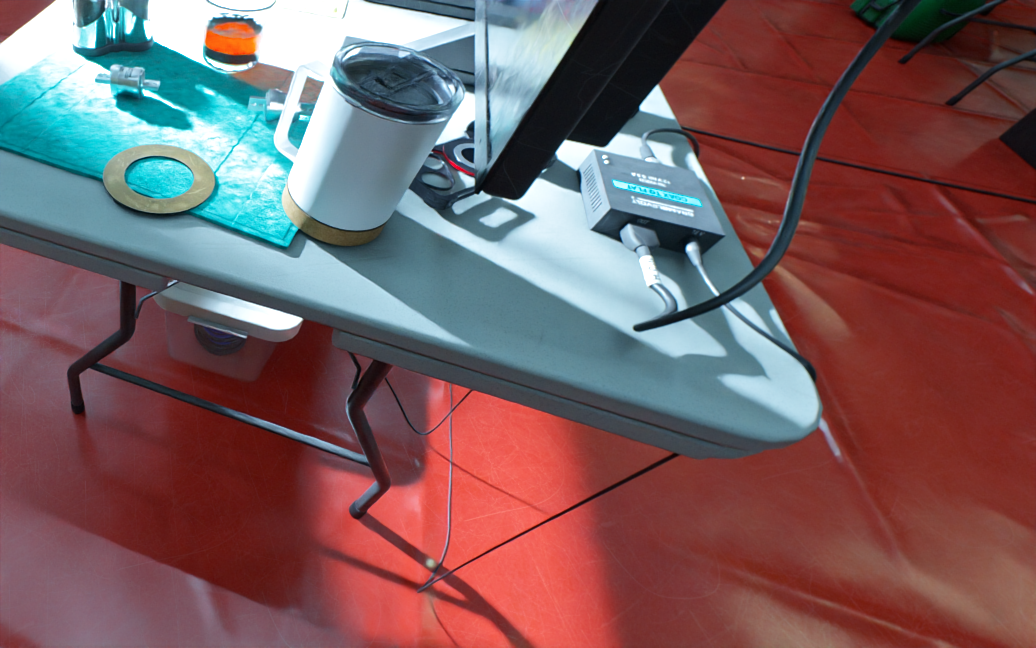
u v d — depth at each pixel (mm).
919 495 1078
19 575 923
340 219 391
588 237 432
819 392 1232
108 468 1053
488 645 880
